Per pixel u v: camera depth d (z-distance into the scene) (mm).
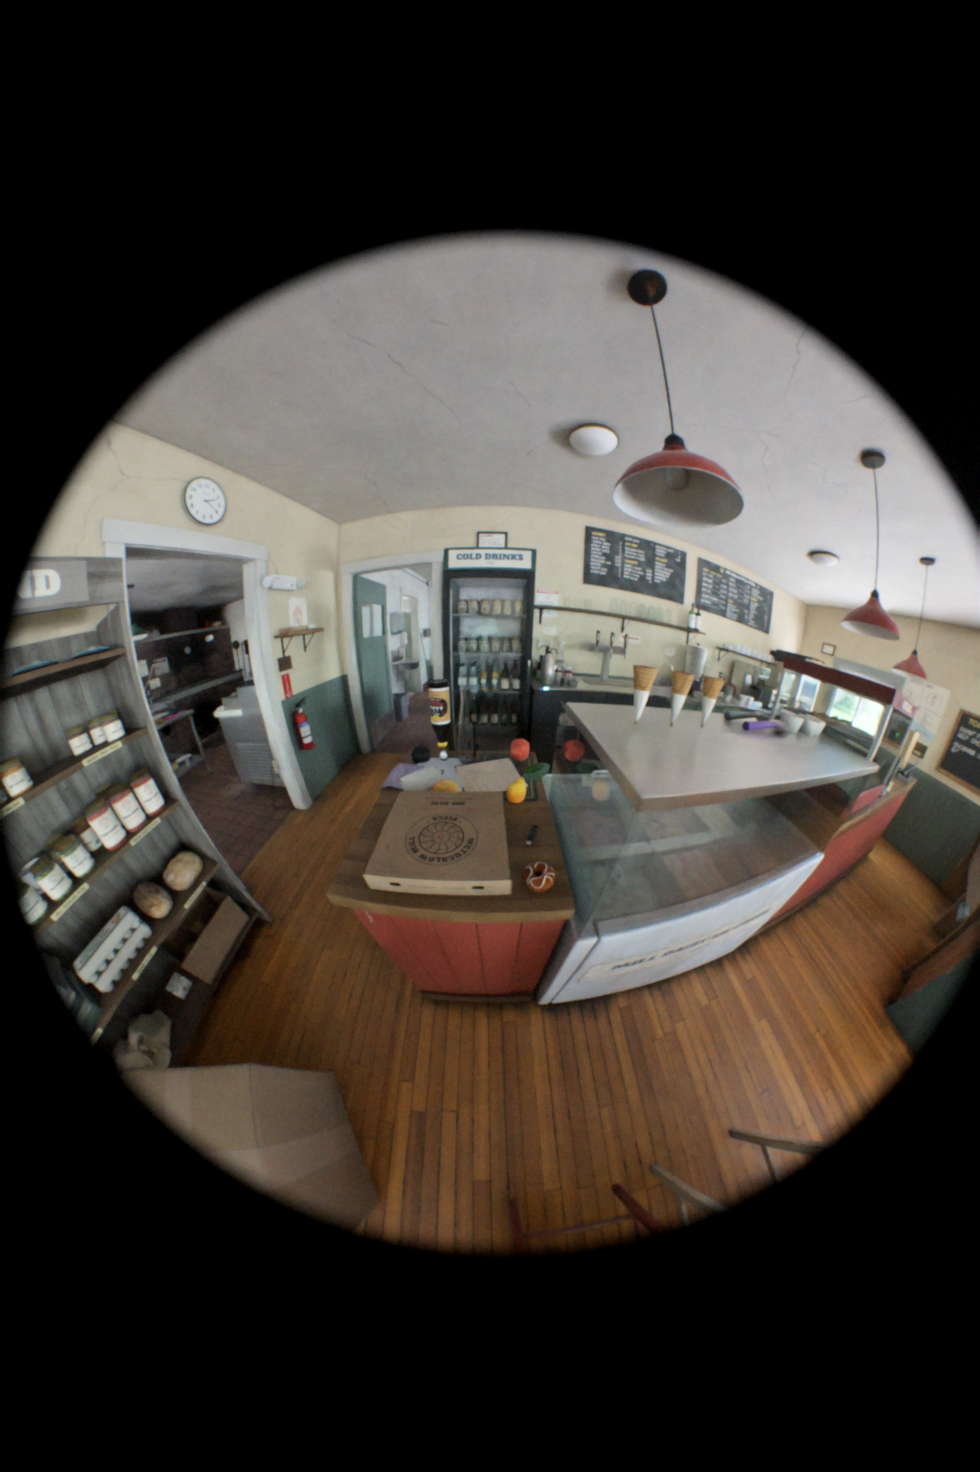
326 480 984
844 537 576
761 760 346
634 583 2149
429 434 790
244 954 654
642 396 426
